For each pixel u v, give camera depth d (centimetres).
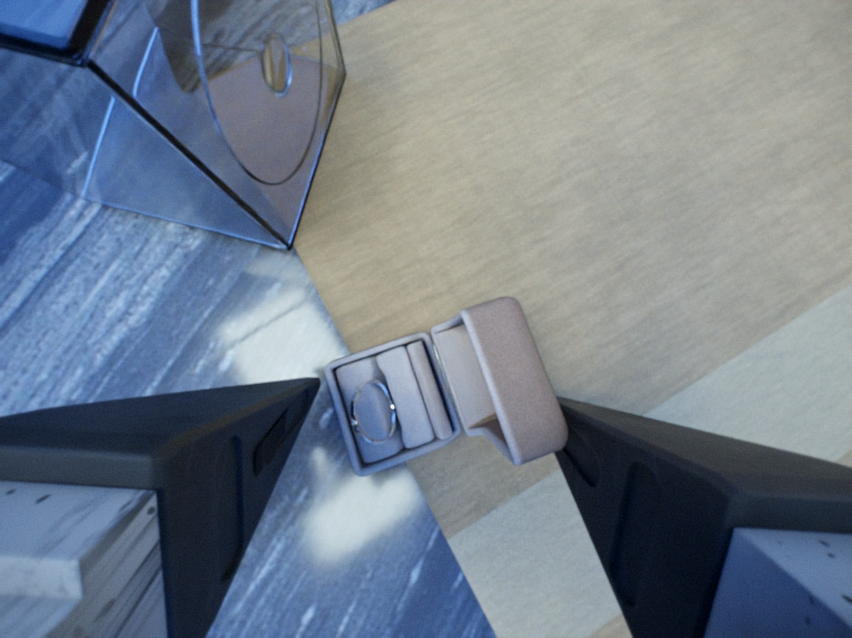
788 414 11.3
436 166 12.1
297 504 10.5
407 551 10.5
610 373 11.3
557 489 10.6
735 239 12.2
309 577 10.3
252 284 11.5
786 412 11.3
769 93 13.2
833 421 11.4
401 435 9.7
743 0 13.9
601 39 13.2
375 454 9.2
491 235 11.8
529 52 13.0
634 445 5.1
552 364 11.2
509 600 10.1
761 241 12.3
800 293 12.0
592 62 13.1
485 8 13.2
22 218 11.5
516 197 12.1
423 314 11.3
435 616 10.3
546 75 12.9
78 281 11.3
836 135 13.1
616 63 13.1
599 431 6.1
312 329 11.4
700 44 13.4
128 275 11.4
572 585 10.2
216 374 11.0
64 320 11.1
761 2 13.9
